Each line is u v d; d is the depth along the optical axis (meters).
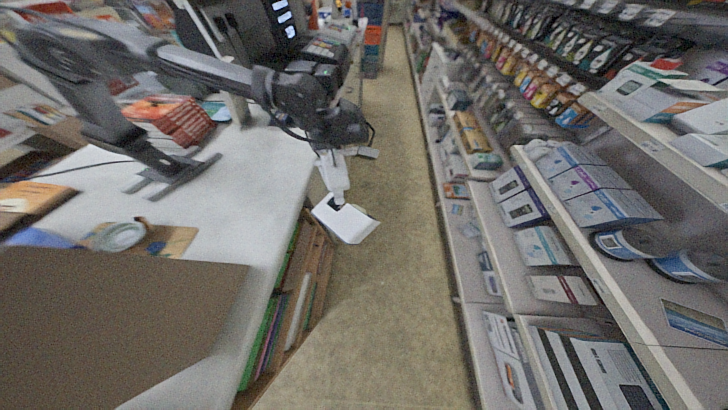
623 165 0.717
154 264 0.202
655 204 0.628
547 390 0.613
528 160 0.825
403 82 3.383
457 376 1.005
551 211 0.679
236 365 0.293
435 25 2.494
